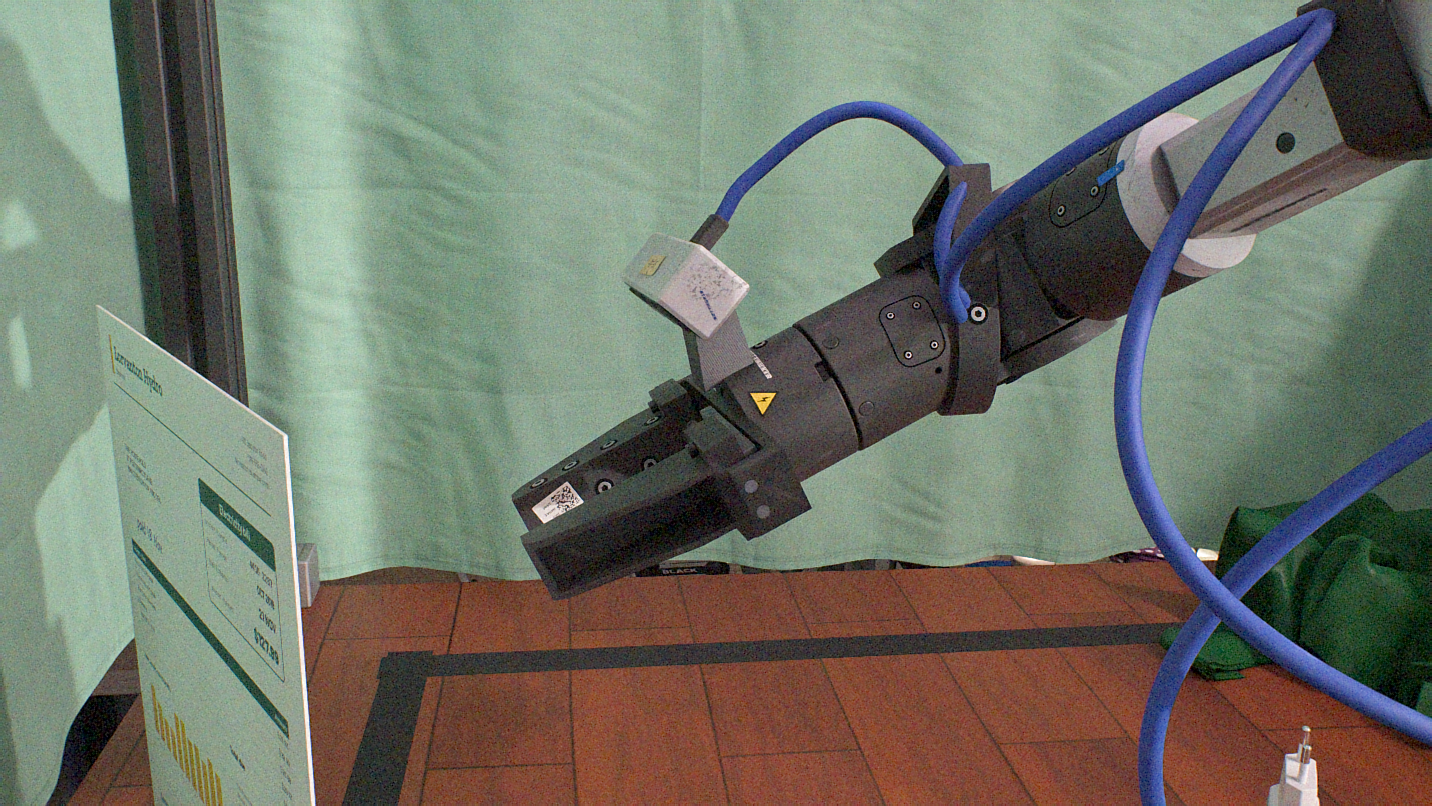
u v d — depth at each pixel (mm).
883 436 479
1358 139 337
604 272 877
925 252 479
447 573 1325
